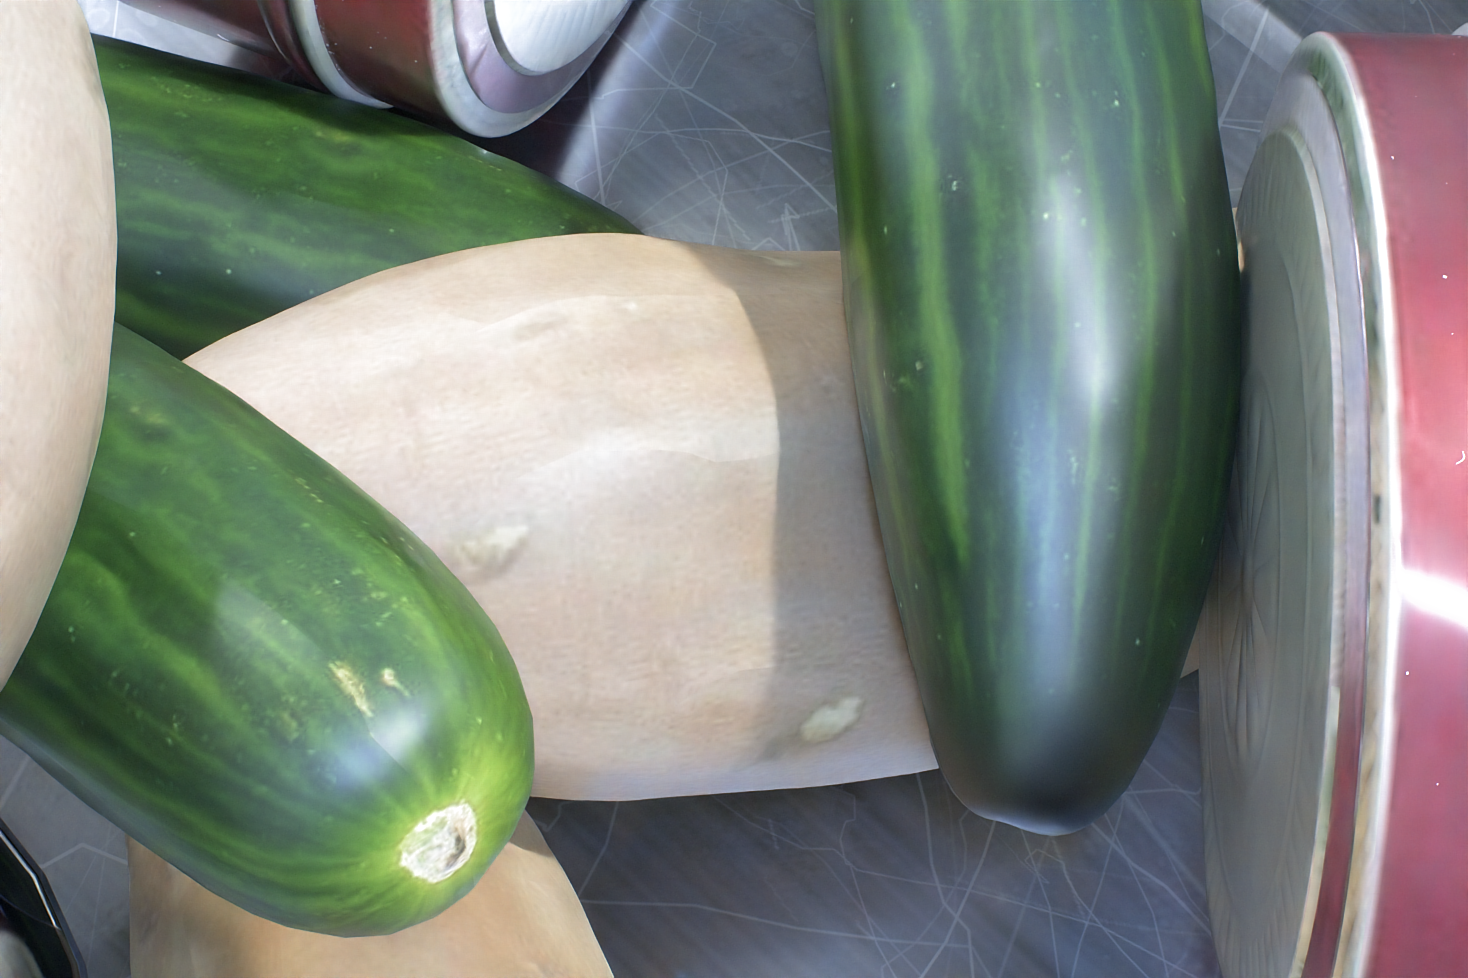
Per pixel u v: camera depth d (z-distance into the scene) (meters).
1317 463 0.317
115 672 0.309
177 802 0.306
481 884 0.378
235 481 0.319
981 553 0.342
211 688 0.304
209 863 0.308
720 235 0.462
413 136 0.426
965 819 0.428
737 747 0.375
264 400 0.363
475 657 0.310
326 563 0.311
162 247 0.416
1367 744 0.304
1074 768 0.342
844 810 0.428
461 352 0.364
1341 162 0.321
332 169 0.422
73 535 0.317
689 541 0.363
